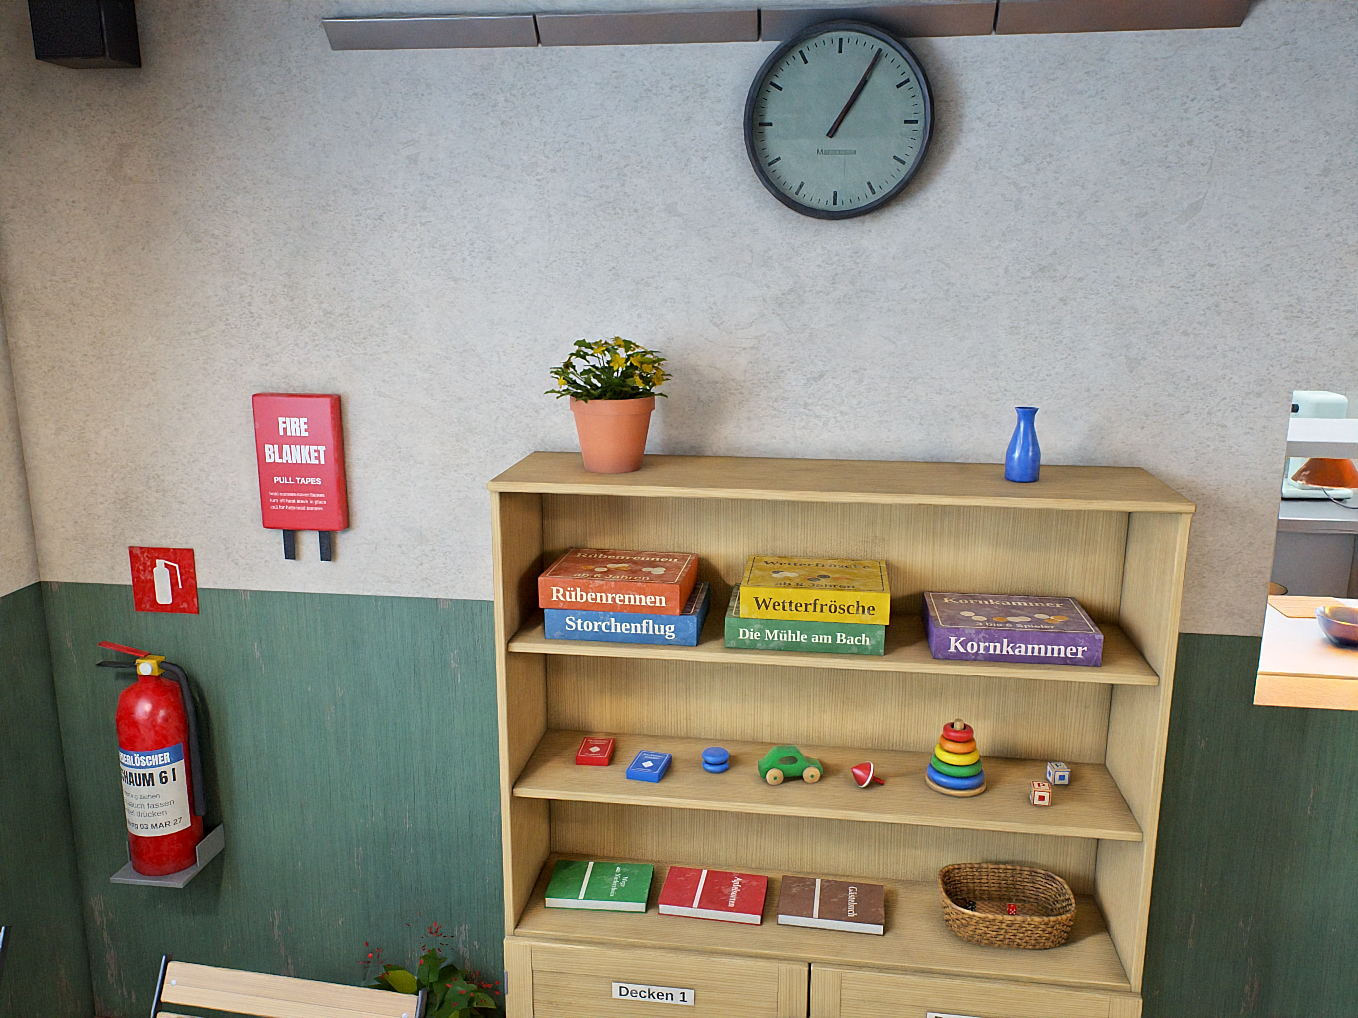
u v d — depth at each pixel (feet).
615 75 6.740
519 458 7.374
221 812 8.315
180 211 7.314
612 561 7.008
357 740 8.018
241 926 8.520
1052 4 6.232
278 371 7.471
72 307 7.572
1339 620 8.391
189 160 7.228
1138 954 6.499
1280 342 6.563
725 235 6.863
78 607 8.086
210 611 7.946
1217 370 6.645
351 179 7.108
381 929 8.353
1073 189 6.529
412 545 7.623
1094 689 7.147
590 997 7.006
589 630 6.674
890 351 6.883
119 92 7.191
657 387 7.137
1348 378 6.557
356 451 7.523
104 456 7.792
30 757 8.042
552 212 6.978
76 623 8.119
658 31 6.603
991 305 6.738
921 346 6.850
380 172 7.072
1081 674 6.221
